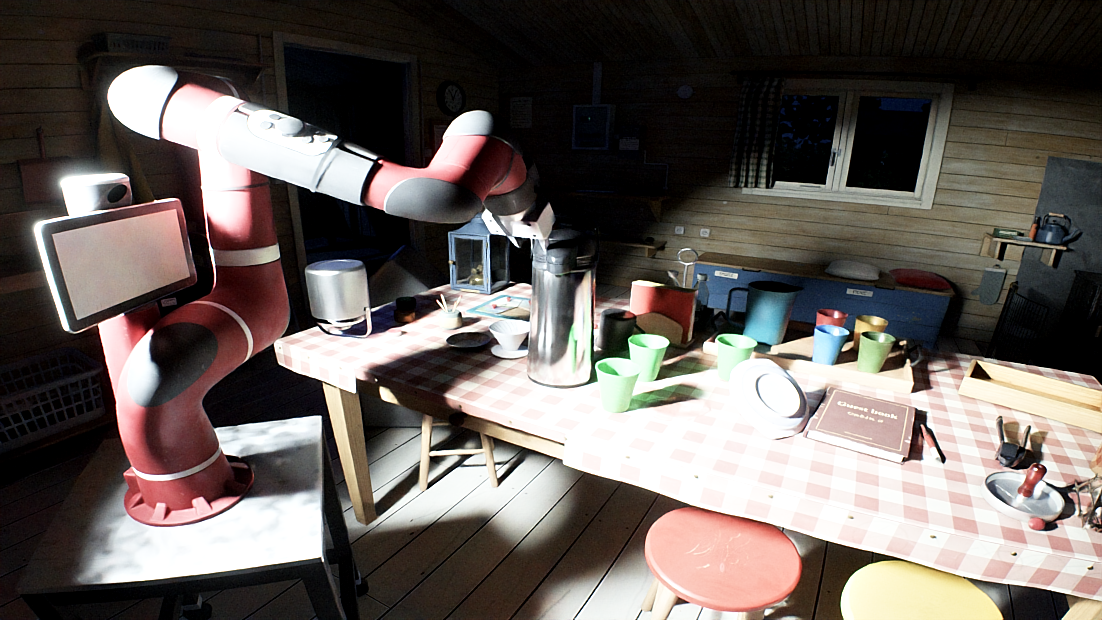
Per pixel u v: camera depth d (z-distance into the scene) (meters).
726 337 1.132
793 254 3.590
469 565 1.402
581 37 3.401
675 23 2.994
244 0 2.362
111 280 0.620
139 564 0.634
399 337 1.345
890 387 1.052
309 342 1.298
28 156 1.780
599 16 3.046
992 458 0.788
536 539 1.511
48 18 1.678
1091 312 2.318
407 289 1.883
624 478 0.875
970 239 2.990
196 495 0.752
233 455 0.917
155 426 0.674
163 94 0.551
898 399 1.015
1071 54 2.242
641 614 1.234
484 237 1.661
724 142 3.571
